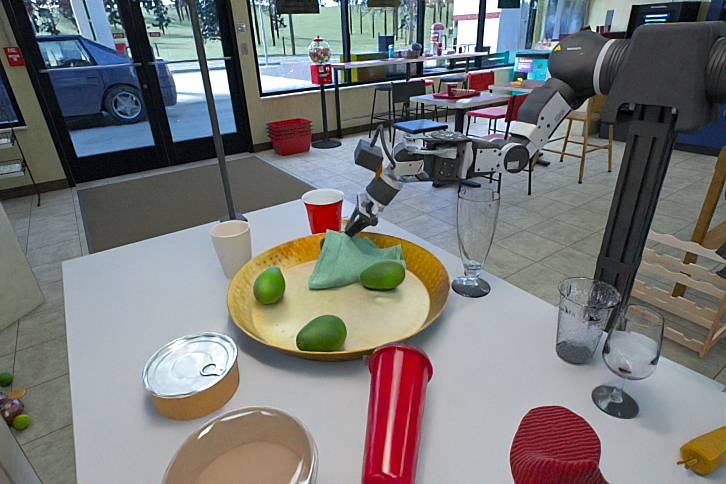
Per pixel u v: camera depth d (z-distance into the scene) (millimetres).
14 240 2108
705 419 515
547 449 483
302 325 715
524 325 691
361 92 5628
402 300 768
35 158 3895
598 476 428
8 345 1968
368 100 5734
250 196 3654
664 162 762
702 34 624
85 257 981
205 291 826
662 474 455
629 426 511
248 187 3876
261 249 979
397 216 3140
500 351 638
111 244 2897
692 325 1888
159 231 3062
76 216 3422
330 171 4242
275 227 1089
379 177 799
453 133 812
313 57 4716
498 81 7060
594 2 6392
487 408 544
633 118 752
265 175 4187
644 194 776
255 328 712
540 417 523
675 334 1778
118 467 490
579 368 600
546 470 443
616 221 839
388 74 6012
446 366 614
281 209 1200
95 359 661
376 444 440
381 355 539
